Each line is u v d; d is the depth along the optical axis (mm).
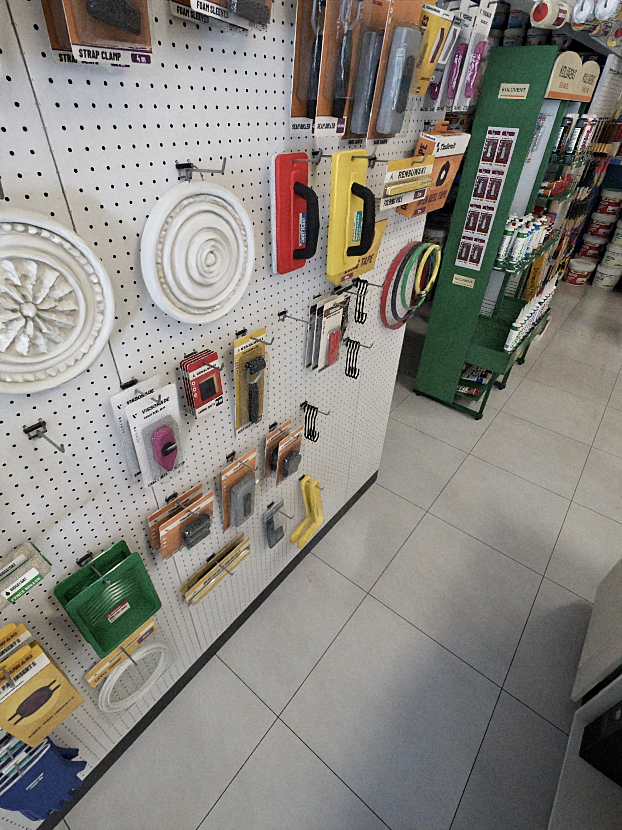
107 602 892
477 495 2325
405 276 1441
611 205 4857
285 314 1093
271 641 1665
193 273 765
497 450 2634
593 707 1339
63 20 504
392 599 1823
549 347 3790
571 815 1205
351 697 1519
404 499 2283
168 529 972
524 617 1779
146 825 1236
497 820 1270
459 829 1252
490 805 1297
